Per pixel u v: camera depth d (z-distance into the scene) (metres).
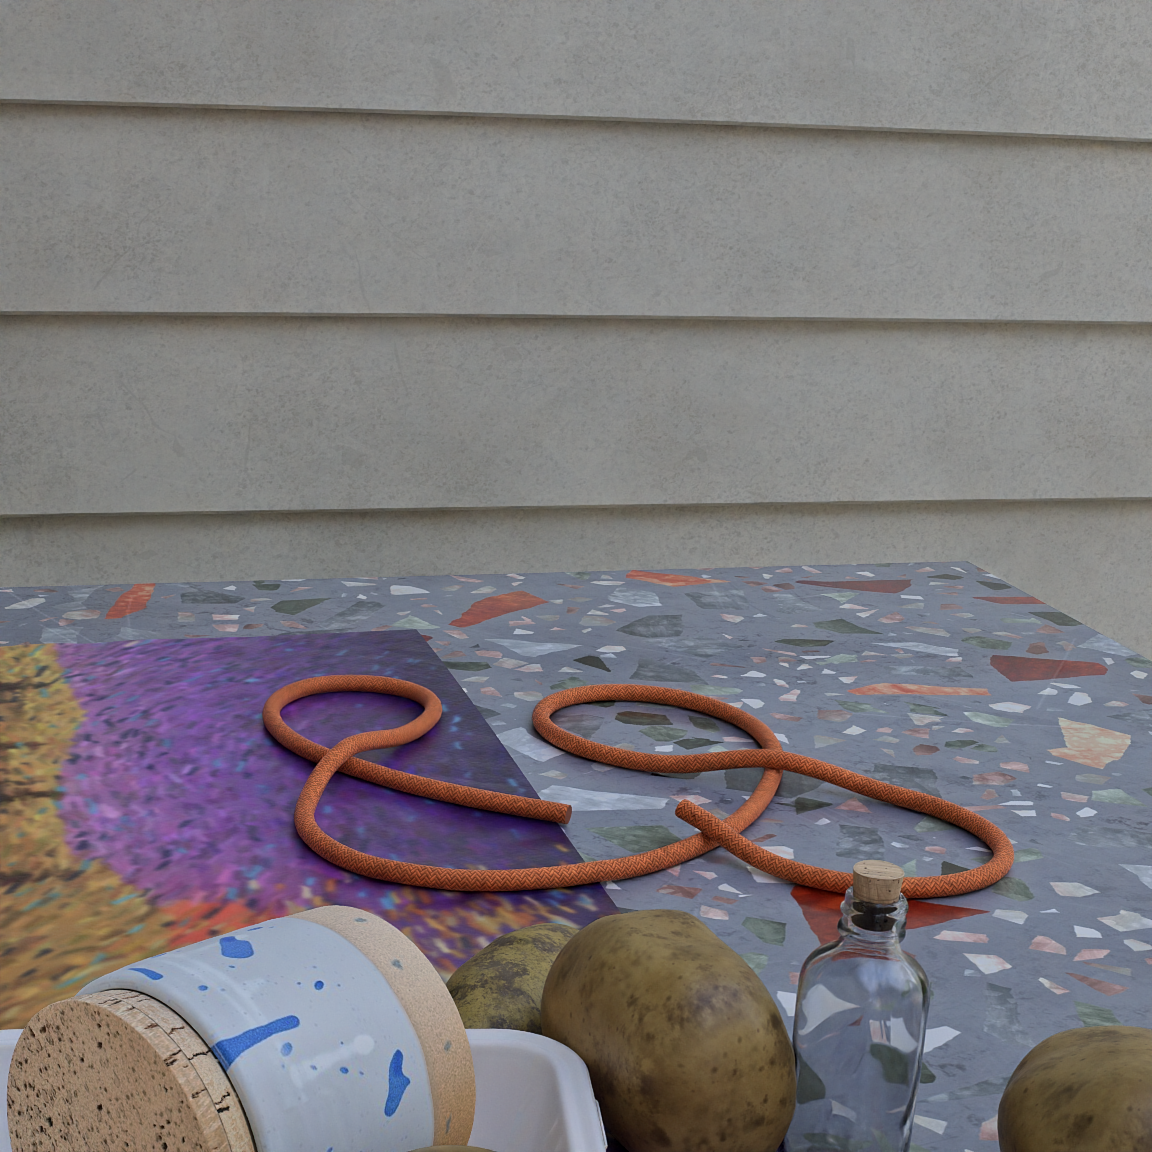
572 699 1.056
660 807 0.919
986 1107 0.658
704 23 1.512
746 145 1.550
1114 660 1.186
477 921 0.785
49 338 1.455
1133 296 1.653
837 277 1.585
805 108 1.543
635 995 0.586
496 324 1.537
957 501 1.659
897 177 1.585
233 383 1.494
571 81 1.494
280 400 1.505
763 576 1.353
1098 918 0.814
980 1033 0.710
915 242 1.597
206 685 1.065
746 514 1.628
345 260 1.486
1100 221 1.635
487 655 1.146
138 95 1.418
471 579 1.314
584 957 0.611
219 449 1.499
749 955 0.767
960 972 0.759
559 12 1.484
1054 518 1.698
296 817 0.866
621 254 1.538
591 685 1.068
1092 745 1.030
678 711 1.059
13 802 0.889
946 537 1.675
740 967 0.592
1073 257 1.634
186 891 0.799
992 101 1.580
